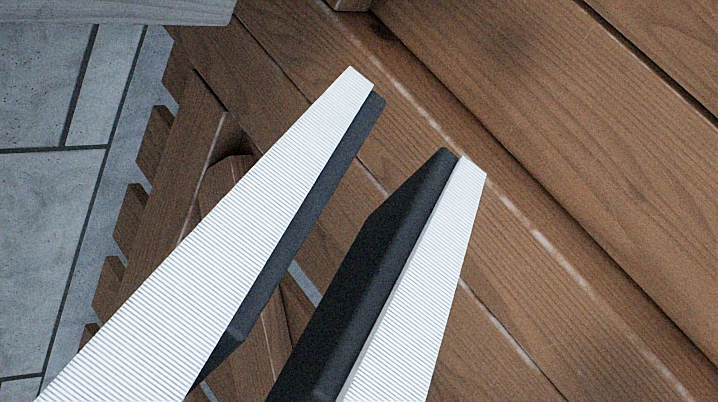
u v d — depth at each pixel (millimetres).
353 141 119
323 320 118
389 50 1256
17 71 1573
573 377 1065
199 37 1457
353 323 108
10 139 1633
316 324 119
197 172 1495
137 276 1618
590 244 1103
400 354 108
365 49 1242
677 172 1031
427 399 1274
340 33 1265
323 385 104
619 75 1070
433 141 1175
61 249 1801
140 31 1640
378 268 113
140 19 1065
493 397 1137
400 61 1246
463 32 1205
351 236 1272
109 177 1767
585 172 1105
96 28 1600
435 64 1236
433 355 110
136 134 1746
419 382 107
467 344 1158
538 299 1090
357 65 1249
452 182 123
